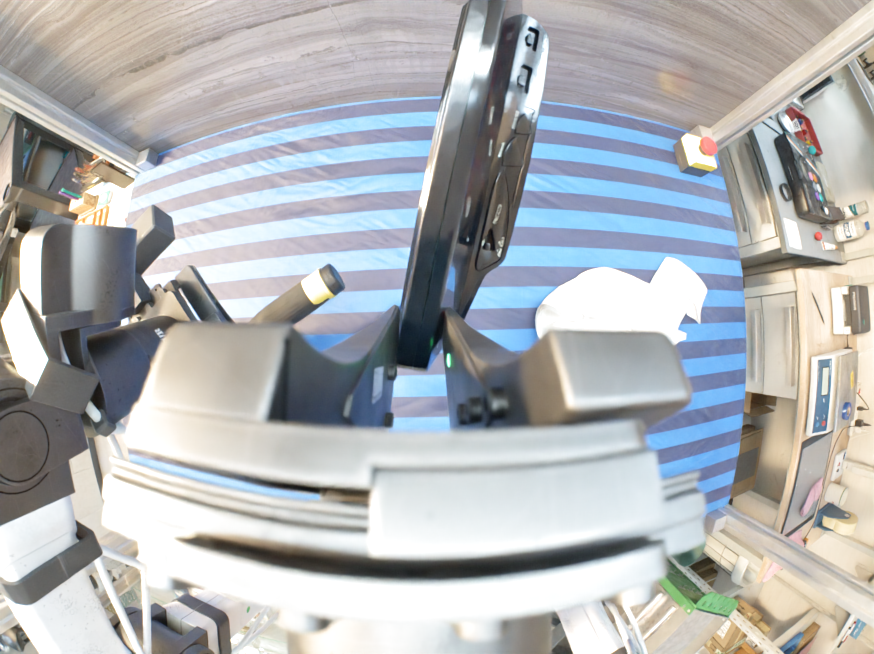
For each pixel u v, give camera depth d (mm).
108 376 115
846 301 514
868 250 473
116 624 106
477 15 79
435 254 121
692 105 405
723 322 478
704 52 271
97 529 1175
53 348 81
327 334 486
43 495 62
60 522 67
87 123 304
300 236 490
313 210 491
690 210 483
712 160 431
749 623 591
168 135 454
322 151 494
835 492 514
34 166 962
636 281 463
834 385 512
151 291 198
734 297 478
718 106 380
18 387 58
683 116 446
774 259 961
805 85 198
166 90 335
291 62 366
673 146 484
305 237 490
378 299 486
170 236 190
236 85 385
